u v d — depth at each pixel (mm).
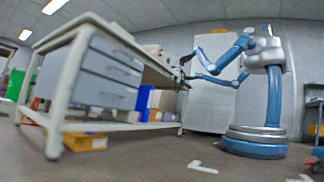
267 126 949
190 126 1916
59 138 477
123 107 788
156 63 1024
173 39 3290
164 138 1439
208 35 2063
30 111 637
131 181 436
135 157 719
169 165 653
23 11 2623
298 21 1885
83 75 554
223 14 2559
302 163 633
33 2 2300
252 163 724
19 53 5019
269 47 1002
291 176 460
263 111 2090
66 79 490
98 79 624
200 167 651
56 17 3156
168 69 1144
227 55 1138
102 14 3099
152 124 1085
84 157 584
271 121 939
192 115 1937
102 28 590
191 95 2008
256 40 1120
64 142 699
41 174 334
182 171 585
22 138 594
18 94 2483
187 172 576
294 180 408
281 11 1884
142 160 685
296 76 1879
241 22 2538
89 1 2547
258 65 1099
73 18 3265
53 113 472
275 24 2155
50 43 717
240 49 1093
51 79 658
